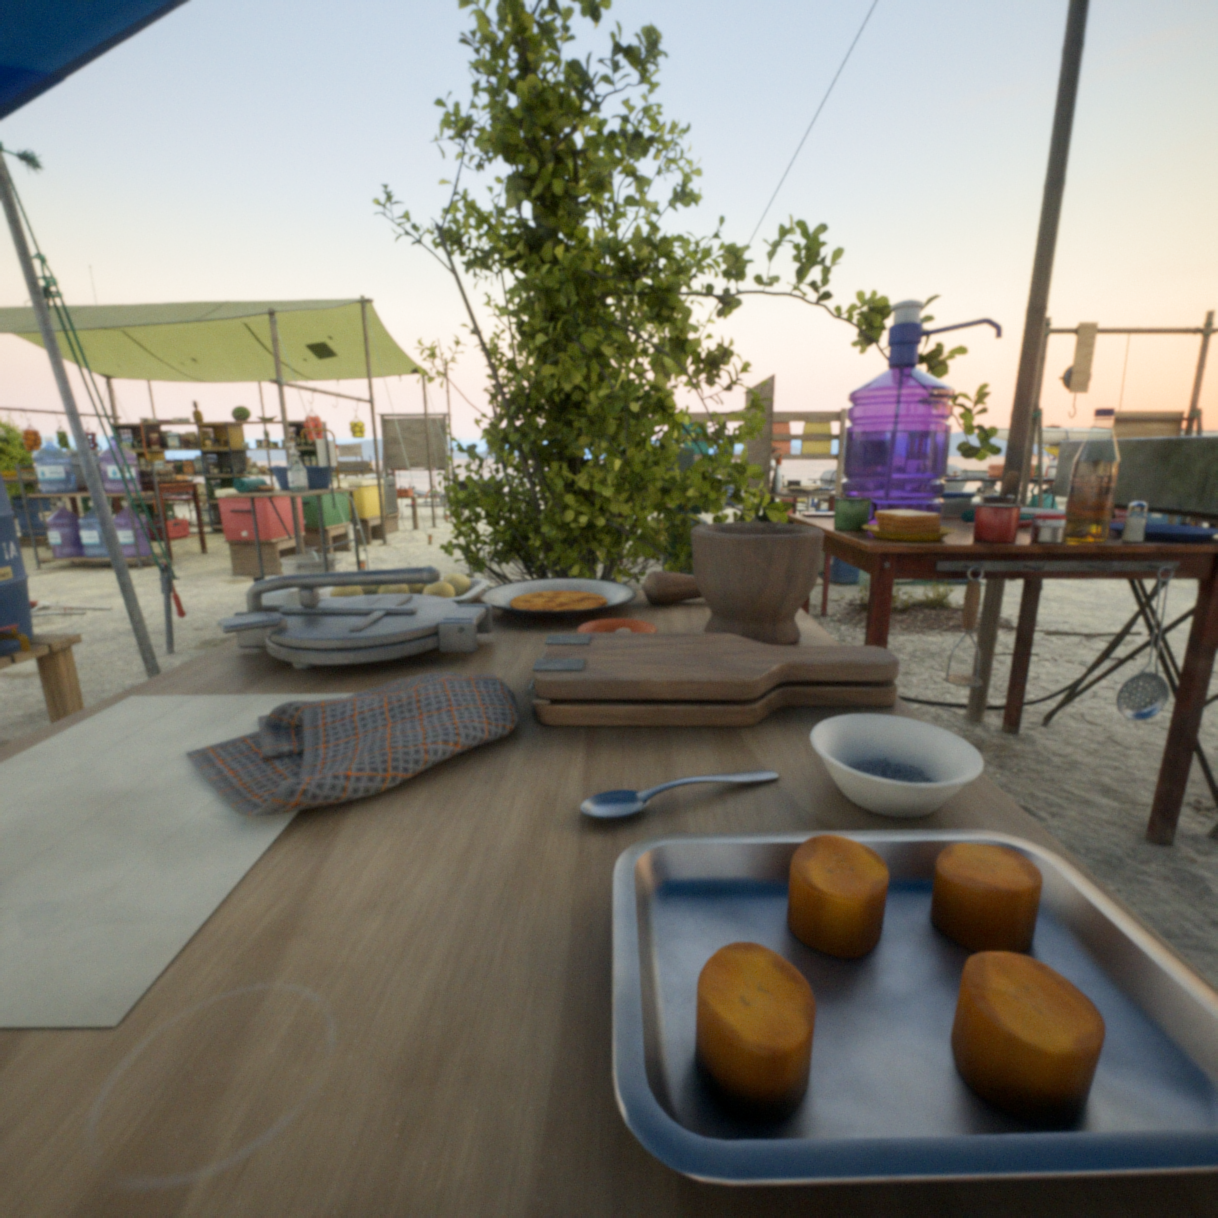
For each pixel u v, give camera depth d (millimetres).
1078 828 1570
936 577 1370
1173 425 4433
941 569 1357
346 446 12759
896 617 3642
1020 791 1748
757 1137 185
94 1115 195
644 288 2319
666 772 412
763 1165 162
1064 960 250
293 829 350
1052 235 1823
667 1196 174
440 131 2372
